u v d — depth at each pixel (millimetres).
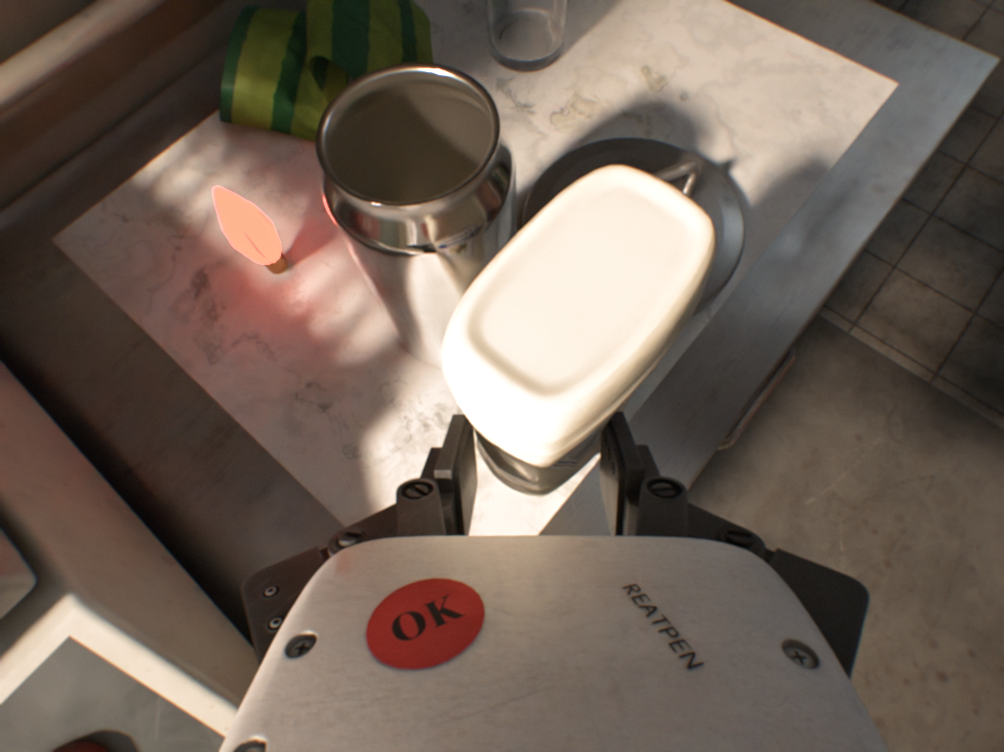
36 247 295
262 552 232
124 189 306
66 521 180
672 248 108
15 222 302
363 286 276
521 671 75
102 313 278
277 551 232
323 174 161
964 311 1171
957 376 1121
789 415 1108
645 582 93
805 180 286
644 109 309
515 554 103
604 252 108
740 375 251
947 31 1460
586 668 75
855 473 1061
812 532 1026
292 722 72
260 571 124
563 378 99
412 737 67
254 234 242
